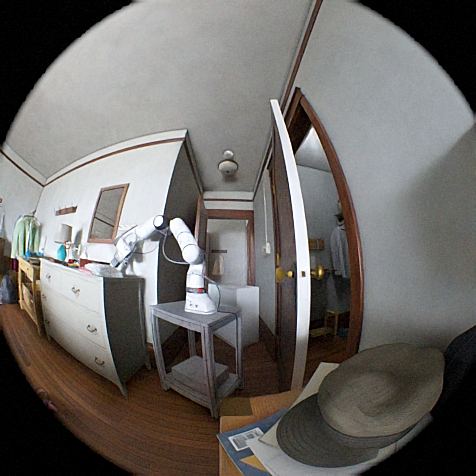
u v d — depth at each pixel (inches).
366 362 4.69
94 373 15.20
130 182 47.98
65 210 39.84
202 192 114.00
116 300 25.80
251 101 44.82
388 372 2.98
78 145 38.34
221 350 55.41
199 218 76.38
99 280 21.74
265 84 36.36
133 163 50.23
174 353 43.92
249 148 73.69
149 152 52.21
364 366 4.46
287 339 27.24
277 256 54.15
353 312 15.53
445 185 3.74
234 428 3.51
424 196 6.52
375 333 11.19
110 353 17.70
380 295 12.10
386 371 3.12
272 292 59.44
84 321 18.18
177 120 50.81
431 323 4.23
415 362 2.11
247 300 66.41
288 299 29.73
